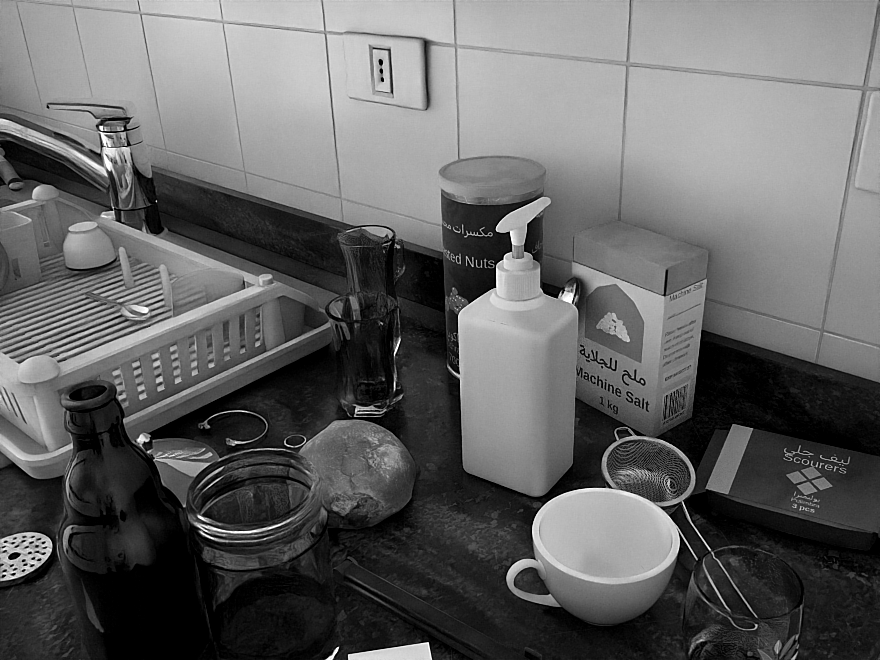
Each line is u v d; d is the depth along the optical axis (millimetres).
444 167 837
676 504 656
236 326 866
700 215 780
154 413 800
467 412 714
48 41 1488
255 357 878
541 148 871
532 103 859
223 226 1287
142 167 1235
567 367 688
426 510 704
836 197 694
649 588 547
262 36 1100
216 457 760
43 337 966
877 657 562
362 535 680
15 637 600
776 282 754
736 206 754
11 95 1666
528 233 812
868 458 706
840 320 728
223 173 1272
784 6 668
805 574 623
